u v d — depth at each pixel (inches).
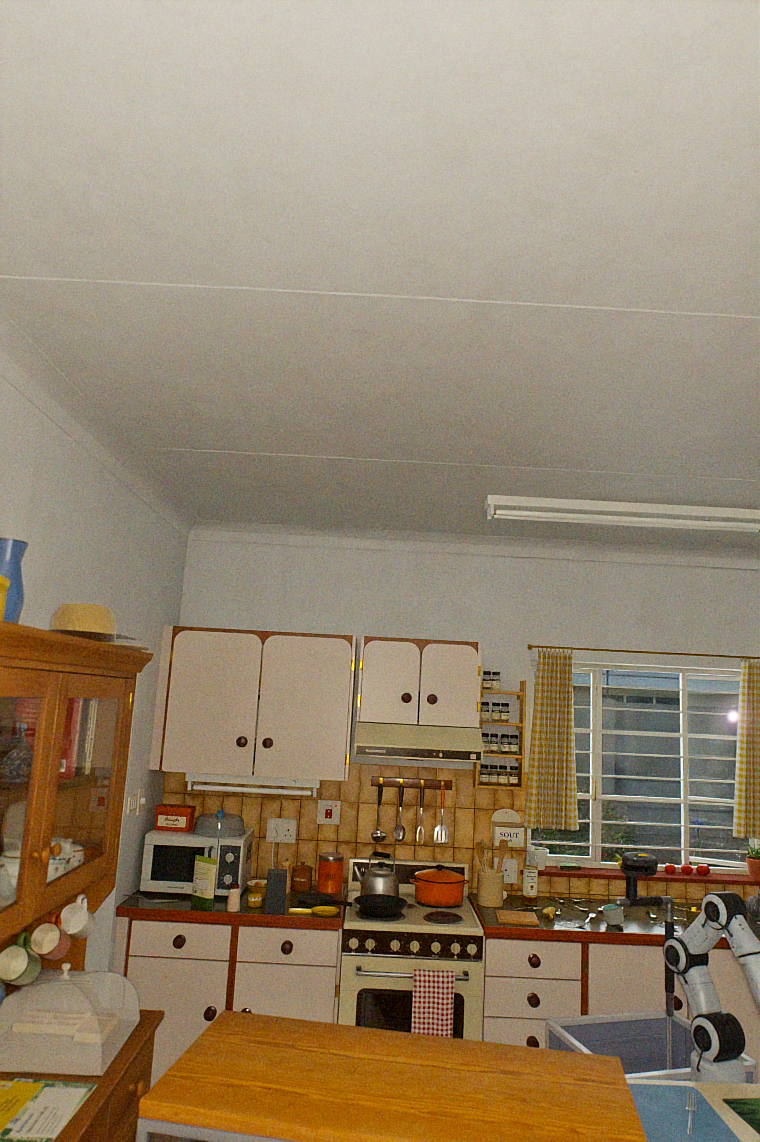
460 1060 72.42
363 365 82.71
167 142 50.33
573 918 136.99
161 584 146.71
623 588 164.16
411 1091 66.08
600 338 73.91
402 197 54.73
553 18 39.71
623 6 38.78
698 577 164.80
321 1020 127.51
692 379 81.76
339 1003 125.43
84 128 49.38
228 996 128.62
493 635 162.02
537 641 161.92
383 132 48.50
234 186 54.45
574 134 47.78
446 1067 70.86
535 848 158.17
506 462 112.87
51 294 70.86
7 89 46.34
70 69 44.62
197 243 61.65
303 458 116.00
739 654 162.00
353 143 49.61
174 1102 62.13
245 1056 70.90
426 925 128.17
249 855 147.45
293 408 96.09
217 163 52.14
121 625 124.84
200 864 133.48
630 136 47.67
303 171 52.52
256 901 133.38
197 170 52.94
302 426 102.32
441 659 148.14
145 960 128.78
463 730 143.75
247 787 145.60
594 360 78.62
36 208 58.03
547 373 82.27
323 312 71.75
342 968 126.36
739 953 91.21
